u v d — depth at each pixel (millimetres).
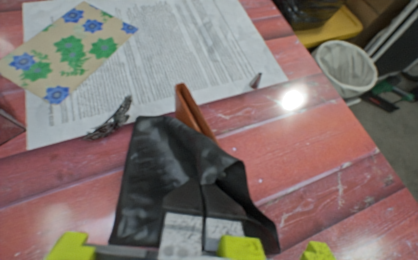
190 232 123
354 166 319
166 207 127
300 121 343
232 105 340
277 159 309
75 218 244
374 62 1190
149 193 254
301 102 361
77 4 396
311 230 271
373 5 1103
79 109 304
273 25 441
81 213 247
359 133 347
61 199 251
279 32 434
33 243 229
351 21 1168
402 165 1218
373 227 283
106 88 325
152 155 284
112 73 338
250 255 106
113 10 401
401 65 1376
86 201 254
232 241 112
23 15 368
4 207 240
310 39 1045
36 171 261
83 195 256
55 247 110
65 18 375
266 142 319
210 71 365
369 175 316
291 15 962
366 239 275
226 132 318
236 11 446
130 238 223
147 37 382
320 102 366
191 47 384
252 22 437
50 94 307
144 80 340
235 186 193
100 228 243
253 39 414
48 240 232
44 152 272
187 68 362
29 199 247
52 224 239
